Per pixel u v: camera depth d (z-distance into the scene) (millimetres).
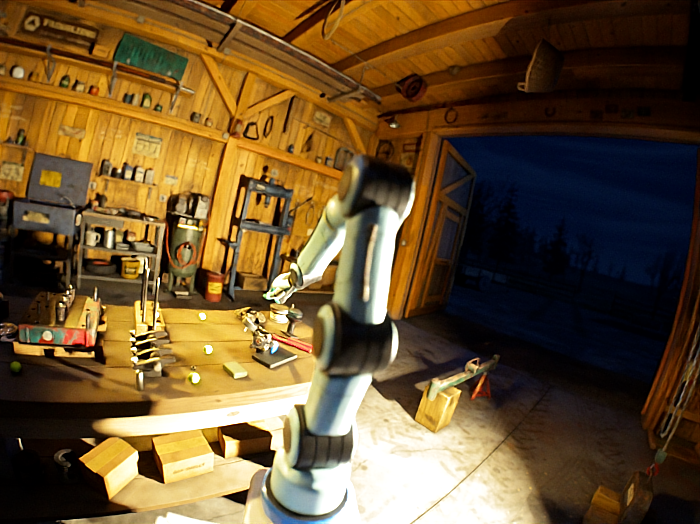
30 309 506
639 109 2266
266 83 4077
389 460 1523
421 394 2431
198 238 3539
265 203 4069
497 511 1158
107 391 493
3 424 326
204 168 3808
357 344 413
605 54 2078
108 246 2796
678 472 1247
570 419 2200
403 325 4554
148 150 3255
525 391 2764
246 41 2824
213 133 3654
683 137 1994
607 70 2139
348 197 456
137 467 721
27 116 2127
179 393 590
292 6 2826
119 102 2769
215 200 3882
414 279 4941
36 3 1694
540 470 1496
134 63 2766
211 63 3387
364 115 5161
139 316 809
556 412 2331
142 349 686
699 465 1258
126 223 3262
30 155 2269
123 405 487
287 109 4407
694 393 1738
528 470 1501
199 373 699
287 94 4224
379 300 446
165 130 3340
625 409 2406
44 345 480
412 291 4945
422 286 5276
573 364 3907
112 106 2727
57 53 1968
